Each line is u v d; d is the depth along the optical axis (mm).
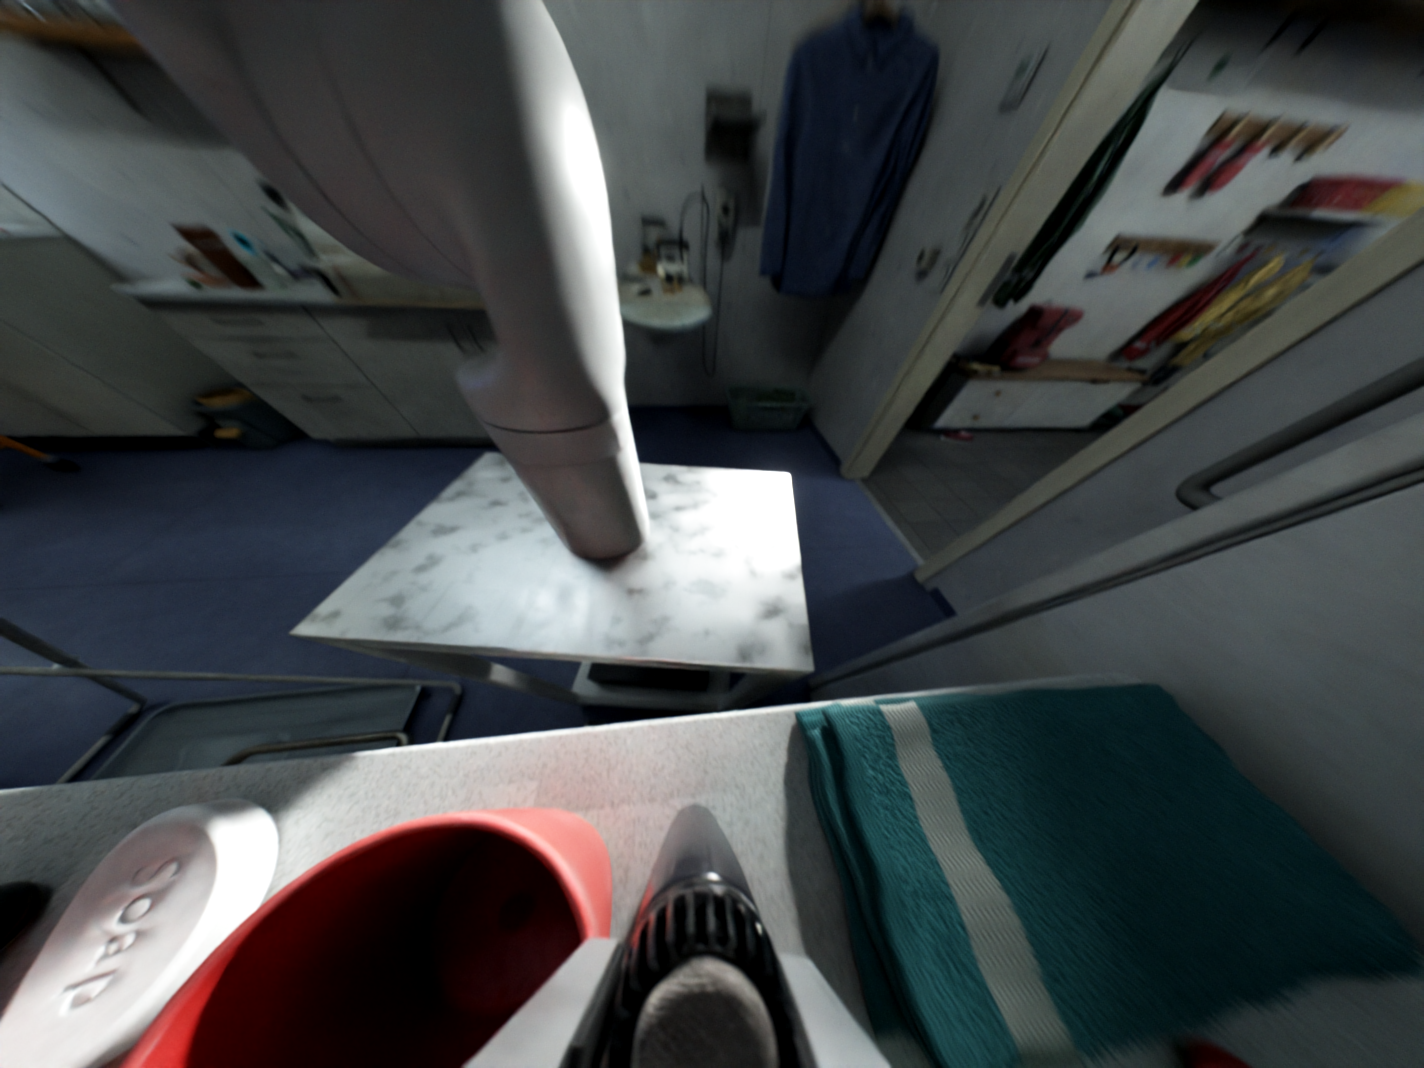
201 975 85
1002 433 2349
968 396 2035
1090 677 248
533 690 609
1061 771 187
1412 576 165
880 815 168
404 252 128
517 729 906
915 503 1719
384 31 81
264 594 1151
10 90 1035
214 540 1305
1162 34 679
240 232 1351
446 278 141
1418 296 430
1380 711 176
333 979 111
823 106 1059
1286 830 171
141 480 1525
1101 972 134
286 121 97
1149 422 669
